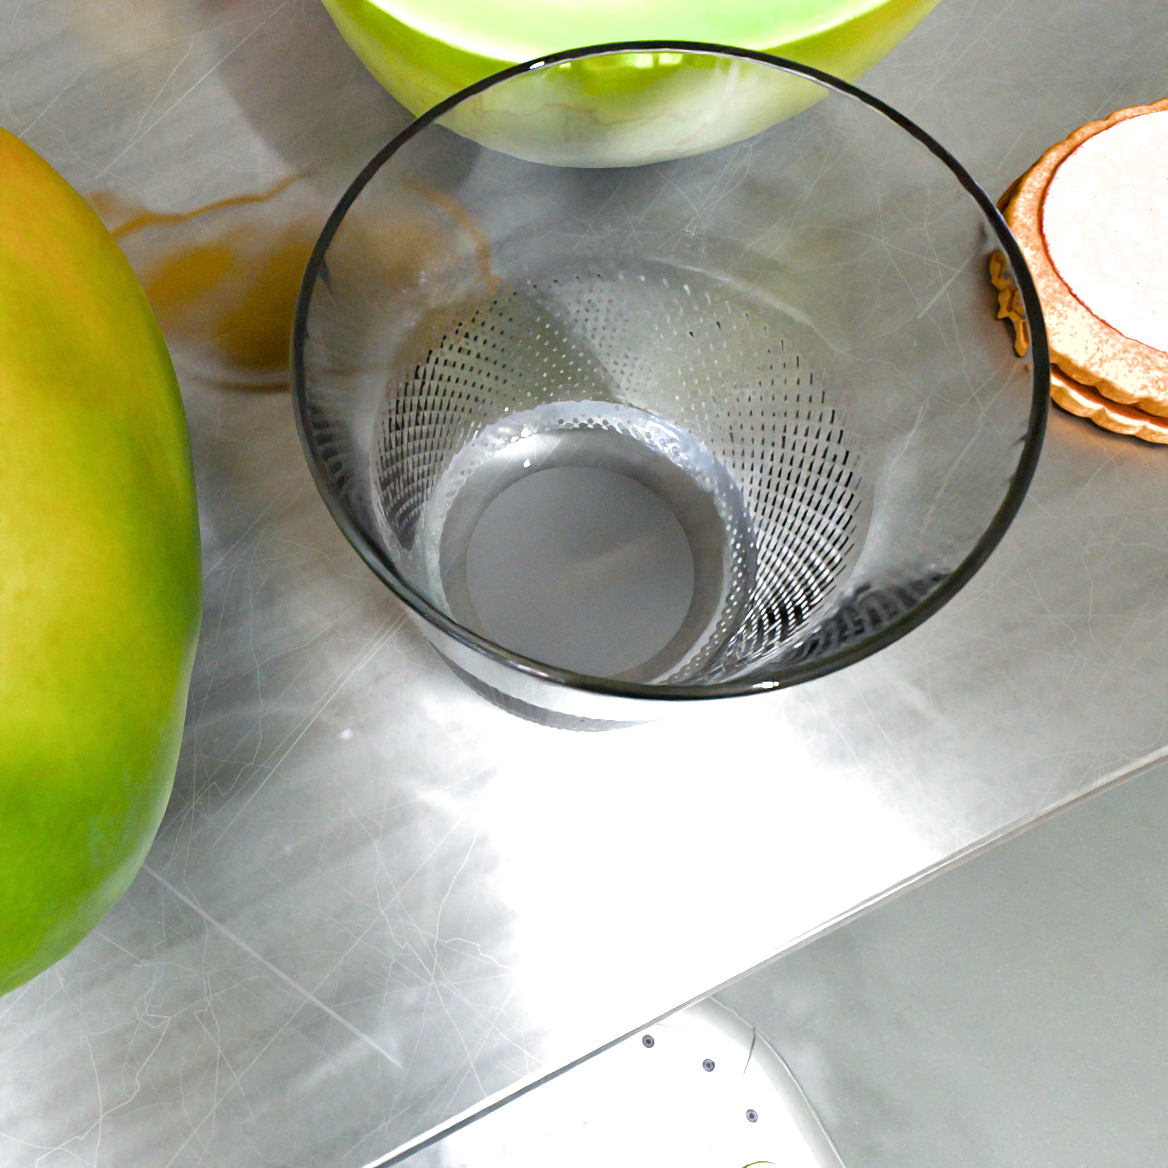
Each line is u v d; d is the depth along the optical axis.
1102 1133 0.909
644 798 0.203
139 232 0.257
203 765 0.213
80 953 0.204
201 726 0.216
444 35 0.176
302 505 0.230
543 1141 0.725
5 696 0.131
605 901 0.198
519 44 0.174
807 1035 0.948
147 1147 0.192
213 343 0.245
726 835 0.199
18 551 0.136
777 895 0.195
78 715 0.139
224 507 0.231
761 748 0.204
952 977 0.952
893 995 0.951
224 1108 0.193
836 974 0.961
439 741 0.210
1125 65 0.245
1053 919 0.960
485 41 0.175
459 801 0.206
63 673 0.138
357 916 0.201
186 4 0.279
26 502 0.138
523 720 0.210
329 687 0.216
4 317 0.142
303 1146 0.189
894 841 0.196
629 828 0.201
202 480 0.234
